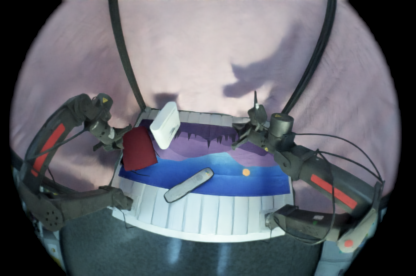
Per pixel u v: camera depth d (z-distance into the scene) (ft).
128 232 2.673
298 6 0.455
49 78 0.283
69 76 0.532
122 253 2.070
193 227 1.154
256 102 0.905
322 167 0.480
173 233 1.095
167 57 1.357
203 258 2.435
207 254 2.532
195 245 2.723
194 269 2.144
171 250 2.541
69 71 0.509
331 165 0.455
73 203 0.369
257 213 1.251
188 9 0.810
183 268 2.141
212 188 1.453
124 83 1.529
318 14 0.383
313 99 1.187
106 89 1.155
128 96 1.714
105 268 1.252
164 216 1.206
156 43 1.176
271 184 1.476
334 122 0.820
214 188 1.454
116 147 1.130
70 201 0.350
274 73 1.371
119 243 2.304
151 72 1.567
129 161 1.318
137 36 1.052
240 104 1.951
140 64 1.450
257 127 1.022
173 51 1.300
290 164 0.701
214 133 1.956
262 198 1.367
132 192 1.333
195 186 1.359
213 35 1.091
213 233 1.115
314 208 0.881
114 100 1.368
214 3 0.733
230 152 1.766
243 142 1.208
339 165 0.674
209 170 1.515
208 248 2.670
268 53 1.157
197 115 2.177
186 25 0.993
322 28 0.510
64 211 0.257
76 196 0.446
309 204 0.984
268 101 1.831
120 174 1.454
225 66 1.457
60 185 0.451
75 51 0.470
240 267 2.153
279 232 1.059
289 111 1.753
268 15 0.727
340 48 0.445
